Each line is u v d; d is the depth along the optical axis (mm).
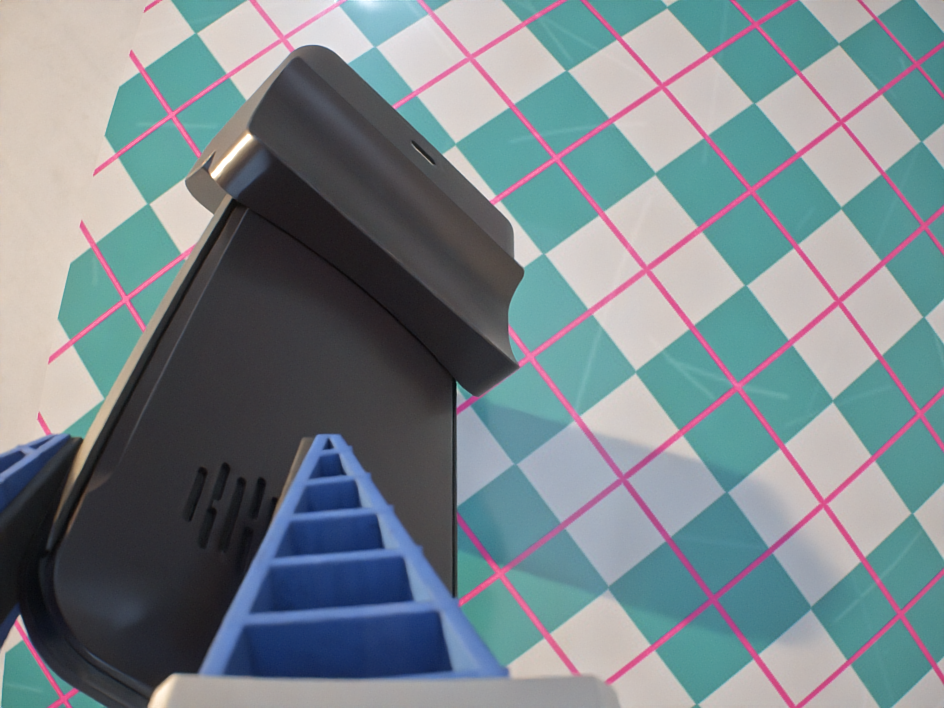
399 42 342
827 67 342
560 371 318
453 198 188
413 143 189
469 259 188
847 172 333
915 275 325
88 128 338
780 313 322
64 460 90
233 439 99
